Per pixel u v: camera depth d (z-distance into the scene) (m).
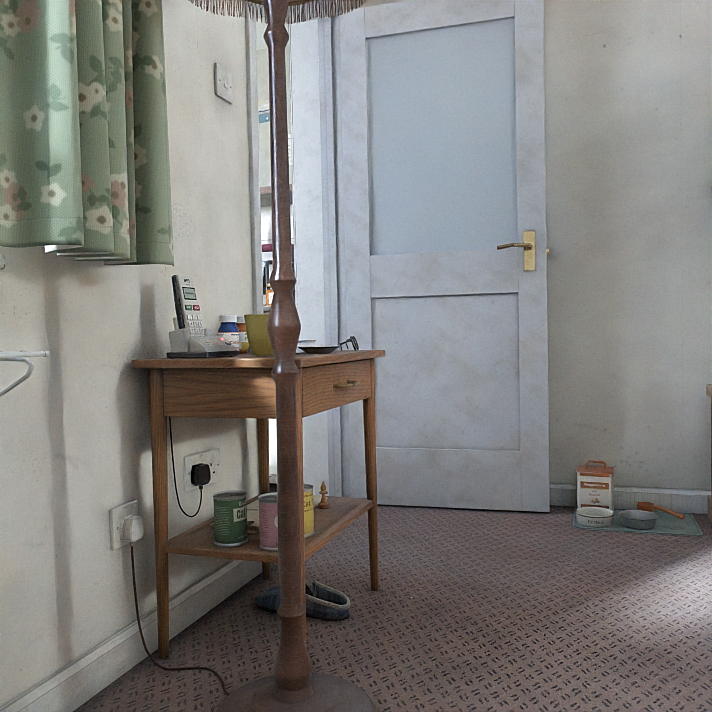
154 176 1.310
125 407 1.492
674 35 2.575
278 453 1.206
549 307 2.759
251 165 2.041
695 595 1.810
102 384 1.423
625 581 1.921
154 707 1.320
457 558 2.148
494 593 1.855
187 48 1.737
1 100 1.035
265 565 1.996
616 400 2.693
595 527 2.439
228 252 1.923
